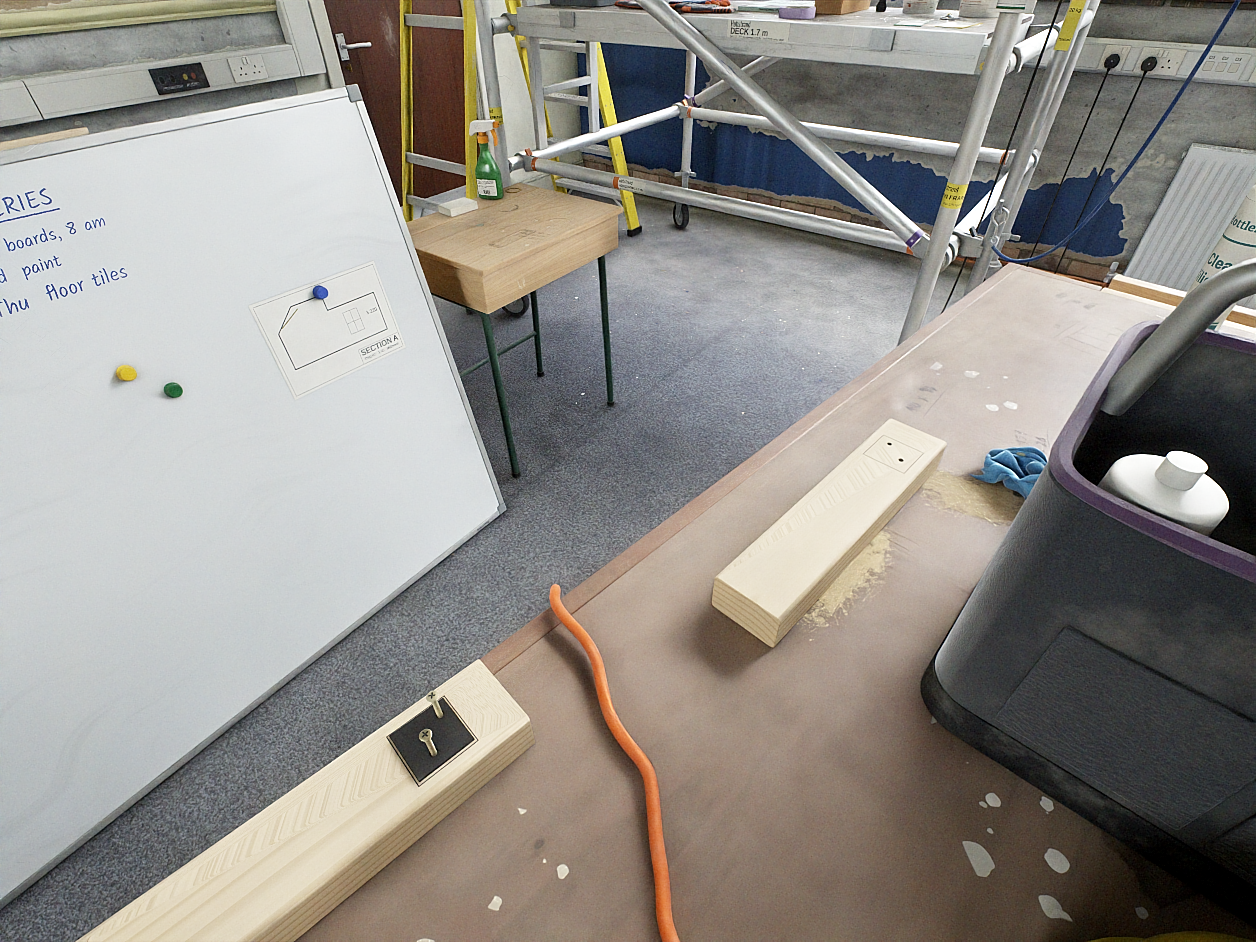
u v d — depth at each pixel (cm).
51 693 115.3
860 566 55.3
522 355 270.2
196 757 138.9
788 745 43.3
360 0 292.4
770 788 41.1
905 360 81.7
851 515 54.9
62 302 104.0
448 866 37.9
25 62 212.0
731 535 58.4
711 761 42.5
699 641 49.8
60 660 115.3
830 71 323.4
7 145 96.6
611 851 38.4
